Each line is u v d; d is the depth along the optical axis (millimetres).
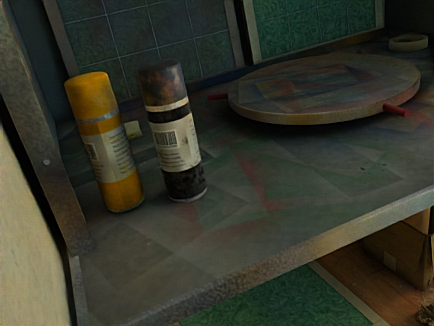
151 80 558
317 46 1300
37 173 512
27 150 497
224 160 760
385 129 758
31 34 1046
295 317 1121
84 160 875
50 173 518
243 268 496
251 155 759
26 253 382
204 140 858
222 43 1184
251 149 781
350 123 808
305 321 1104
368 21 1347
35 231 460
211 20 1153
